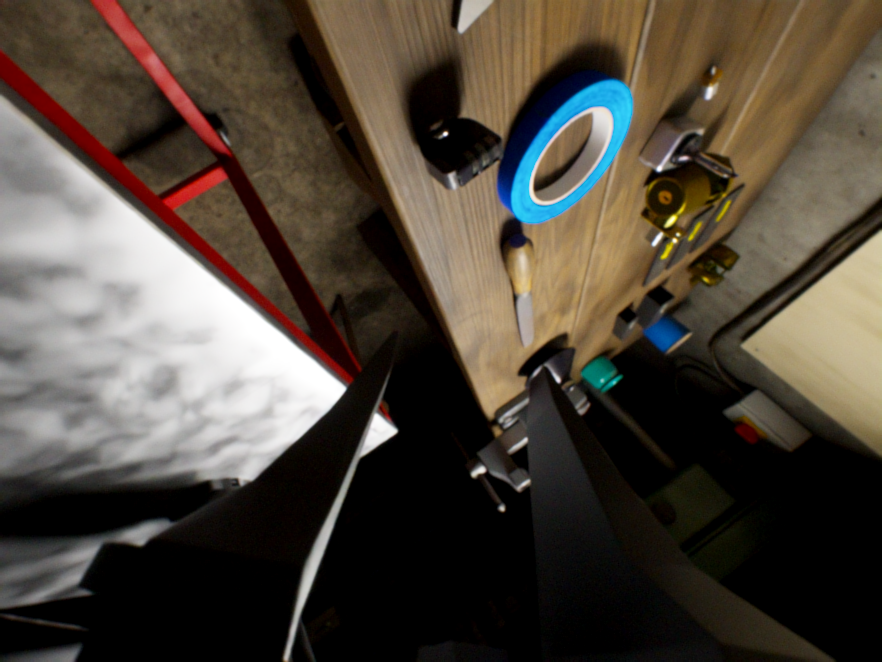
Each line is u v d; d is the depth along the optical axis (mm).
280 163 1165
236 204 1184
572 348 717
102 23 774
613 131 318
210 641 61
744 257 869
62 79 800
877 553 1069
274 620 55
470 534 2164
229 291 224
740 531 1120
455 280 392
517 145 286
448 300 413
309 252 1467
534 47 244
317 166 1234
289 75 1011
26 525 277
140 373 232
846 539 1144
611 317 822
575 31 252
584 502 96
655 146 389
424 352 2591
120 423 253
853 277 681
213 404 290
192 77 909
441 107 240
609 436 2524
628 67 302
